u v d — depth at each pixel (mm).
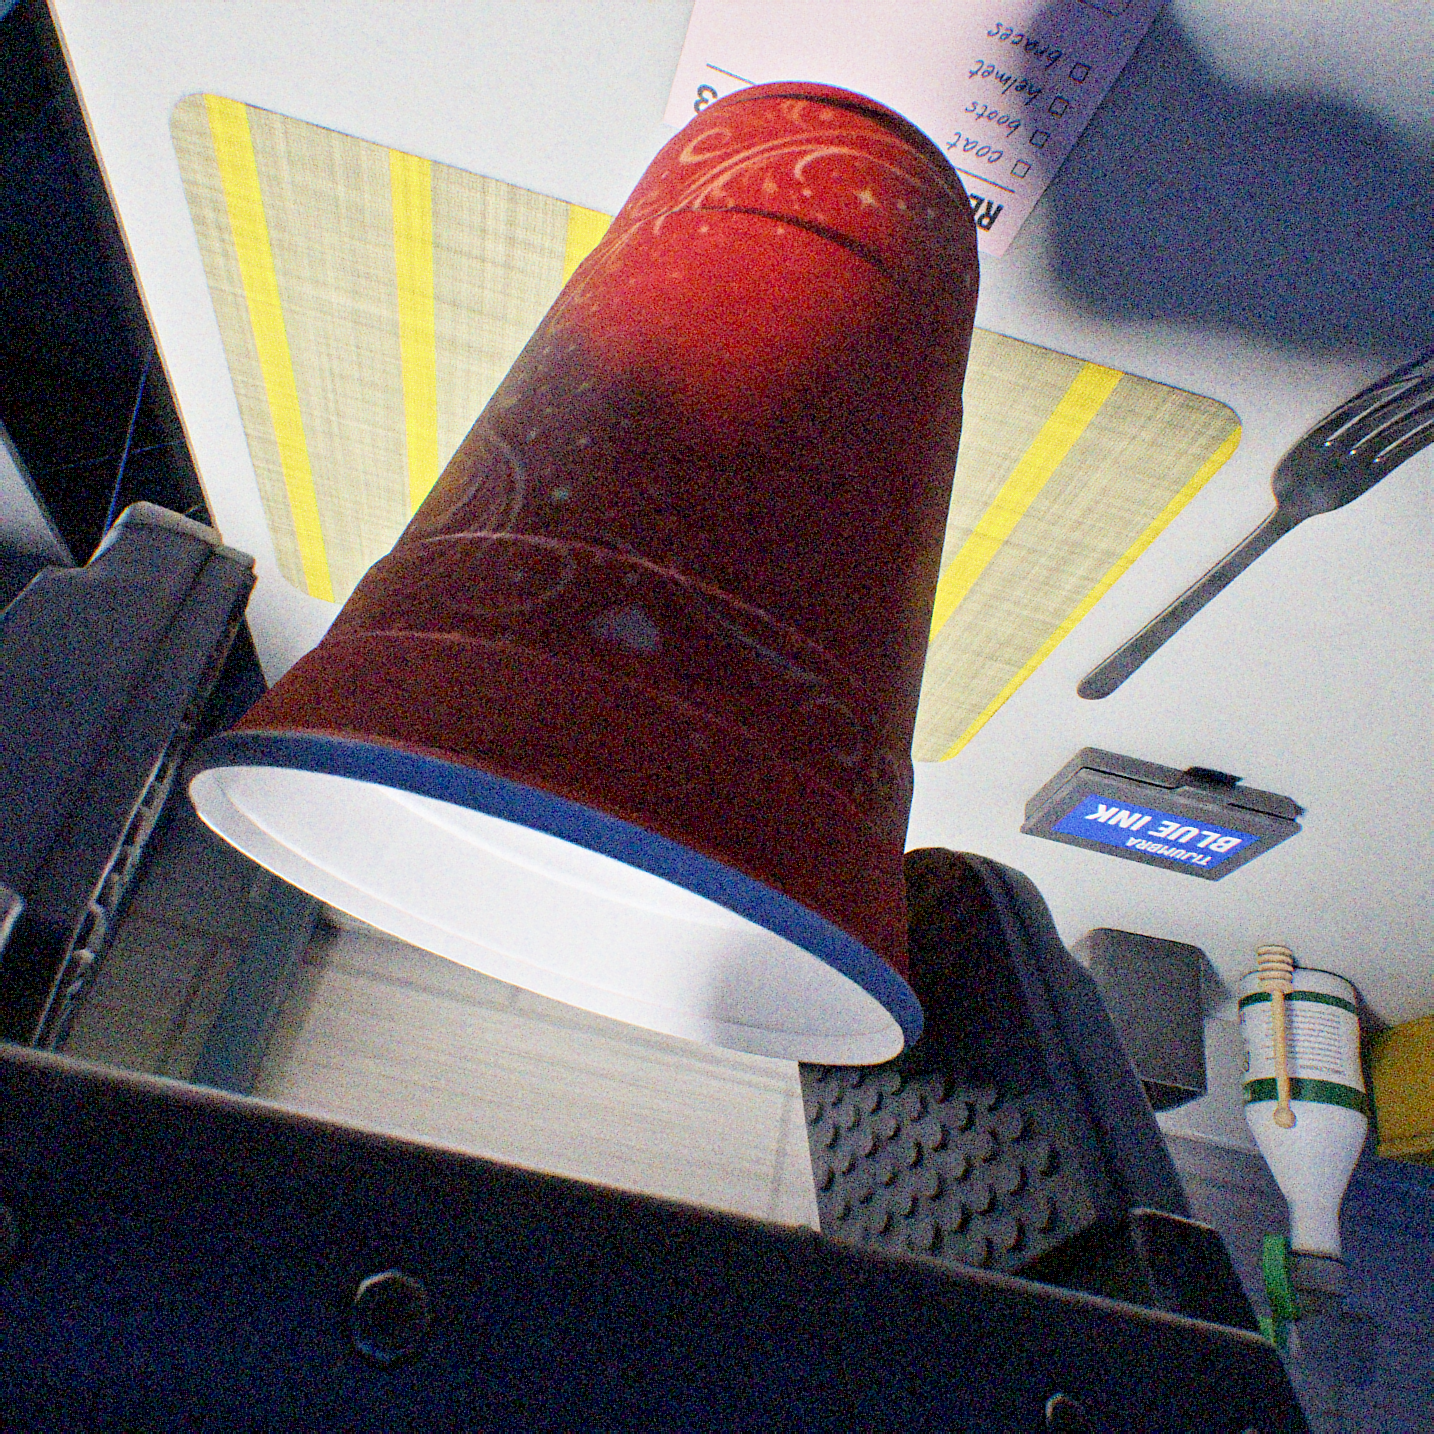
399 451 447
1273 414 350
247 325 402
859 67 281
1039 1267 98
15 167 625
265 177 345
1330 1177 663
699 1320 58
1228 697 483
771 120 134
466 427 427
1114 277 320
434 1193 55
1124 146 287
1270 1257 639
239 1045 657
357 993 736
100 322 723
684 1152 730
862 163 131
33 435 889
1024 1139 102
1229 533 399
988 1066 110
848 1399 60
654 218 128
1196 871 591
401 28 297
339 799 136
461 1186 56
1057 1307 73
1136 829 563
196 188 354
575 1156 716
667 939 150
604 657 92
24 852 63
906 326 124
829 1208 123
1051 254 318
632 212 135
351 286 377
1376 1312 770
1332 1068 681
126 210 369
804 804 93
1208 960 739
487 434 115
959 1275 70
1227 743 514
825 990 132
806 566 104
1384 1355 758
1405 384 316
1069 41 266
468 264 359
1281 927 673
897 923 102
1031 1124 103
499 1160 59
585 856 154
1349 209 290
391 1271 51
